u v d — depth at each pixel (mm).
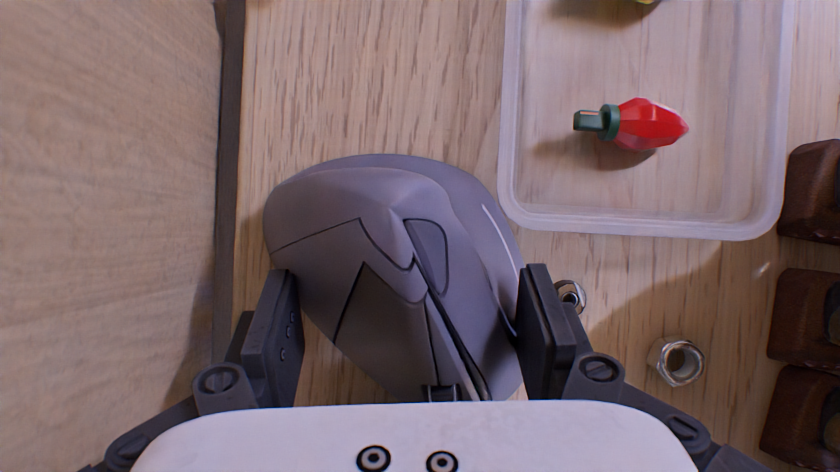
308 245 156
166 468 98
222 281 315
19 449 120
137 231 167
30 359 122
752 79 215
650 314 217
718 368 218
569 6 213
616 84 214
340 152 213
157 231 179
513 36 193
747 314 217
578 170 215
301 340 182
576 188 215
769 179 200
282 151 213
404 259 140
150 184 173
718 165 216
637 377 217
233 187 326
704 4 214
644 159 215
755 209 200
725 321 217
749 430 218
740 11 214
